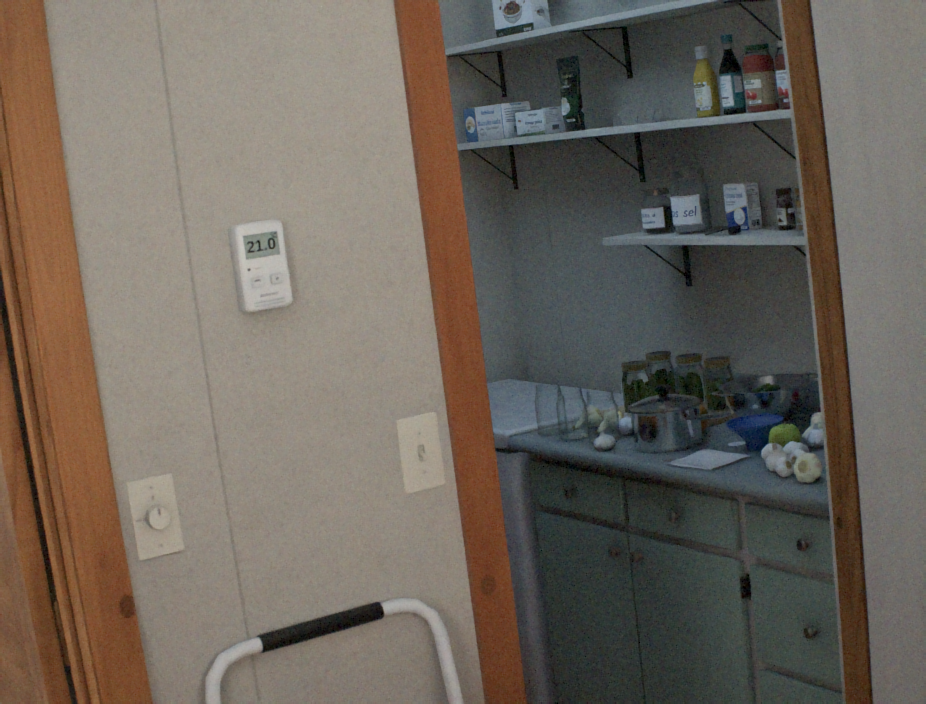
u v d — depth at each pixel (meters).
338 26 2.279
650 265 4.560
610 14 4.118
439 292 2.374
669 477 3.660
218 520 2.230
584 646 4.187
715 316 4.349
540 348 5.144
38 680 2.266
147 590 2.181
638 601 3.932
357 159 2.308
